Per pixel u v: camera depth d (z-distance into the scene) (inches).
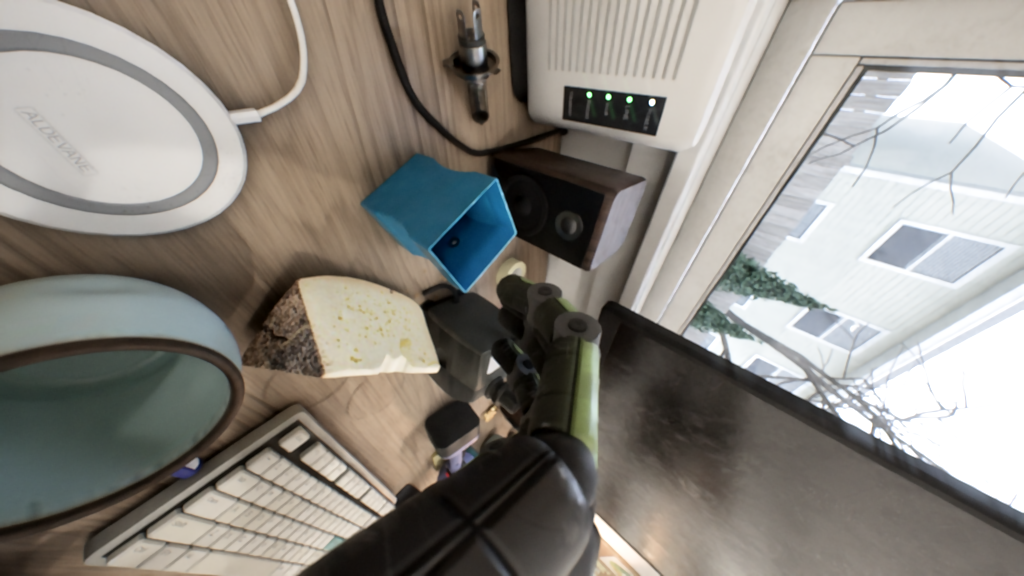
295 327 7.10
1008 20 8.93
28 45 4.01
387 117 8.47
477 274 9.25
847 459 6.80
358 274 10.05
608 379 11.64
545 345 4.26
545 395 2.44
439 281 13.54
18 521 4.15
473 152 11.33
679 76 8.21
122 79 4.70
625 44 8.62
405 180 8.94
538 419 2.24
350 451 14.07
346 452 12.85
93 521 7.33
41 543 6.75
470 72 8.88
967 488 5.72
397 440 17.00
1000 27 9.06
